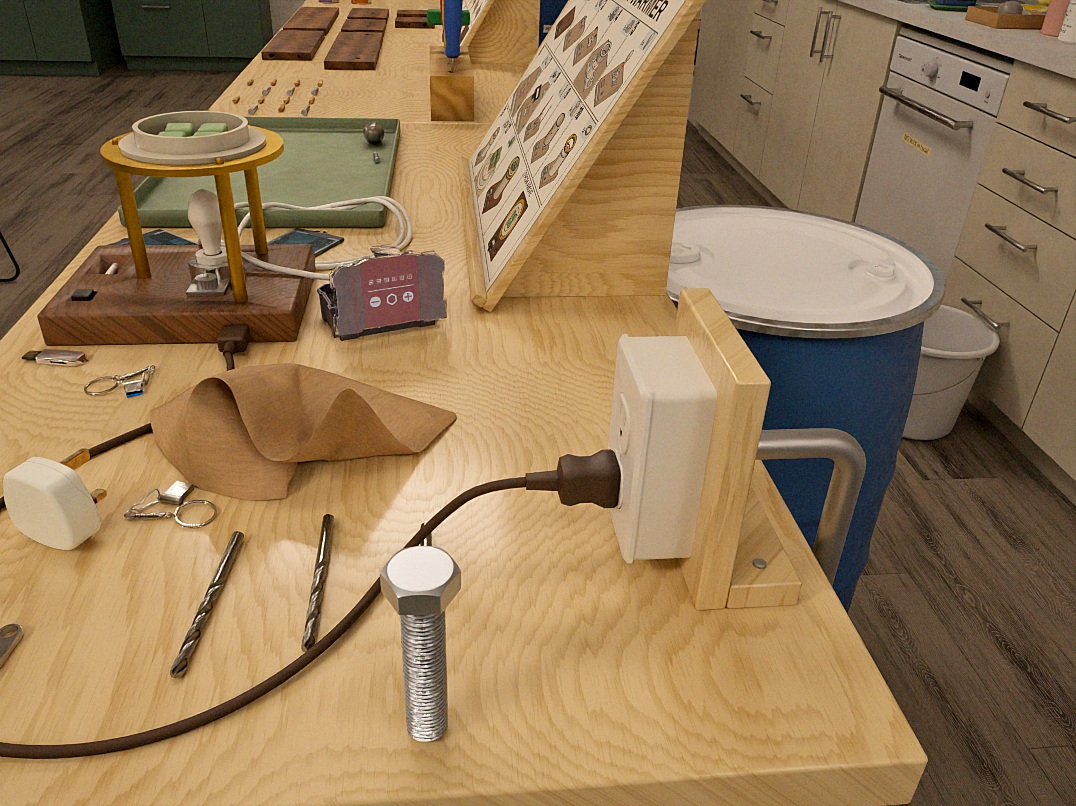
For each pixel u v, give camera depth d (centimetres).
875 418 115.8
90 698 42.7
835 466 51.9
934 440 223.3
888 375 113.8
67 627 46.6
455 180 115.1
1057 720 149.3
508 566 51.8
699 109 458.0
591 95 81.0
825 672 45.7
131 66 570.0
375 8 237.6
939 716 149.2
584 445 63.0
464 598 49.4
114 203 353.2
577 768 40.3
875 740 42.2
